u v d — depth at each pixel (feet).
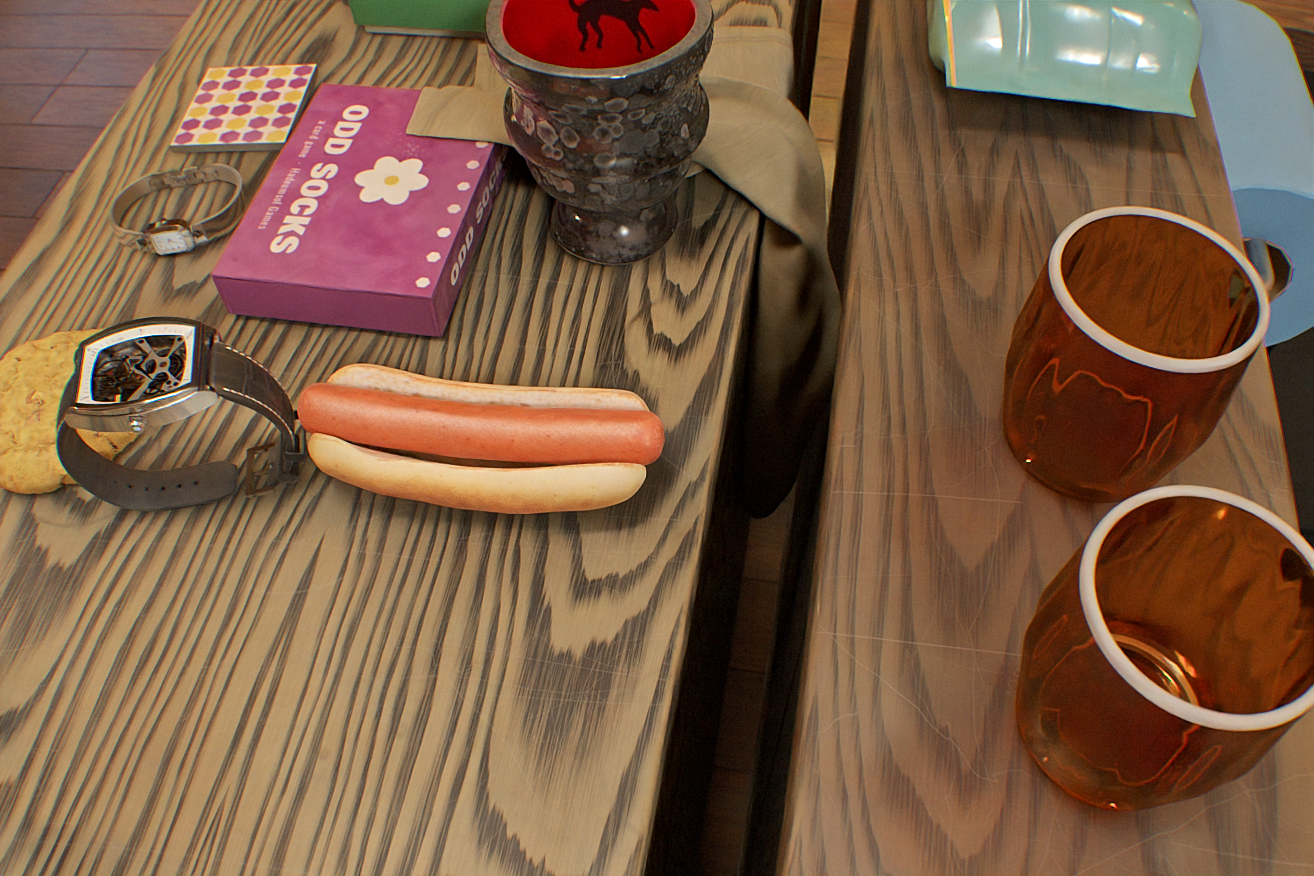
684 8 1.316
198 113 1.738
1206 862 0.900
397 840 1.093
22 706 1.176
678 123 1.342
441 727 1.161
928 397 1.190
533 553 1.279
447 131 1.555
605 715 1.166
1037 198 1.369
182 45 1.888
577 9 1.394
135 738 1.155
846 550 1.084
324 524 1.306
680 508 1.310
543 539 1.289
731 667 4.744
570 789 1.121
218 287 1.441
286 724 1.164
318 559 1.279
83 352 1.154
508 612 1.237
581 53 1.443
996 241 1.325
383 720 1.166
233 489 1.327
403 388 1.296
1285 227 1.842
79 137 6.940
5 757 1.142
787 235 1.643
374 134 1.574
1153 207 1.361
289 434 1.248
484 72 1.793
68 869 1.073
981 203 1.364
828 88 6.996
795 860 0.916
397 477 1.231
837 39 7.312
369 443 1.266
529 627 1.226
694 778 2.313
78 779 1.128
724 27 1.831
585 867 1.075
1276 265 1.997
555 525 1.300
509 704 1.174
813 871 0.910
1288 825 0.914
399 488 1.244
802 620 2.166
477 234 1.539
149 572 1.272
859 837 0.925
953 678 1.005
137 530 1.306
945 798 0.942
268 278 1.412
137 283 1.544
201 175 1.651
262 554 1.284
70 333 1.435
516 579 1.260
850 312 1.264
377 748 1.148
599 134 1.304
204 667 1.203
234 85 1.778
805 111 4.512
